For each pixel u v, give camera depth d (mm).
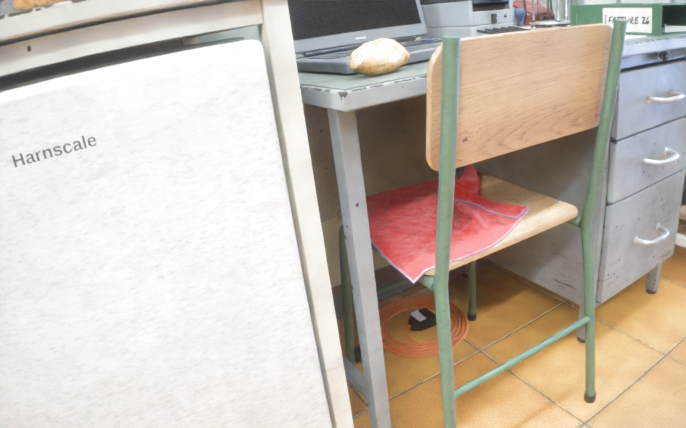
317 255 687
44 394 527
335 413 795
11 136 442
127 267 540
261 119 570
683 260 1471
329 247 1372
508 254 1342
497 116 677
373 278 776
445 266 724
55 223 487
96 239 514
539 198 968
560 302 1378
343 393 790
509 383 1112
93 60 948
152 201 534
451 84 585
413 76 643
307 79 748
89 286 524
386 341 1323
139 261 545
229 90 541
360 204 724
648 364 1081
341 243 1053
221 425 665
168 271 566
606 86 753
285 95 597
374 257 1460
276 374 686
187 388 622
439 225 692
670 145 1087
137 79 489
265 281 634
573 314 1315
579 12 1085
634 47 861
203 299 598
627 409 969
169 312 581
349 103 600
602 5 1027
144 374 586
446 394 798
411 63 789
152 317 571
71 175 483
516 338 1261
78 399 551
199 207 563
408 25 1015
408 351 1264
